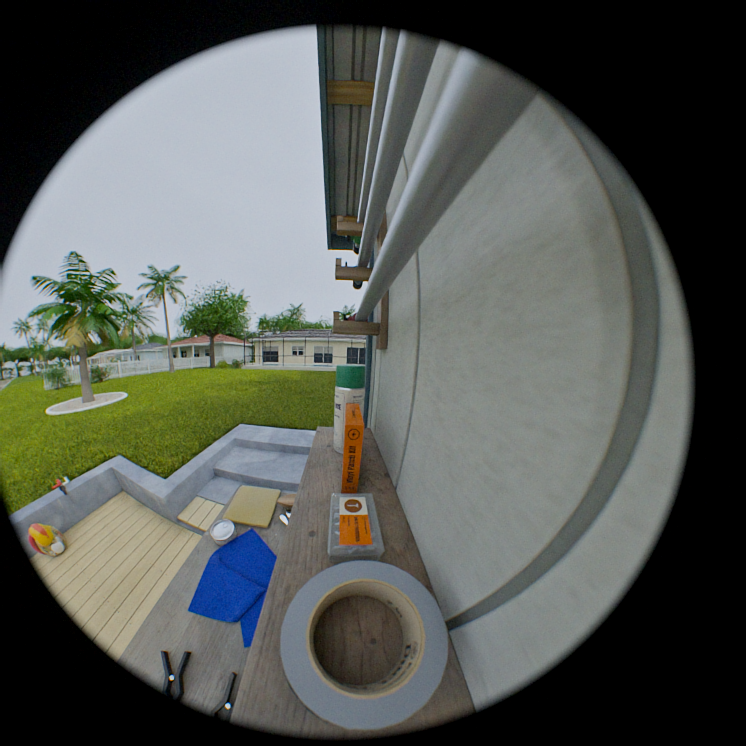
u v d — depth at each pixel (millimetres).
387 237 93
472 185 59
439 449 141
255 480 1478
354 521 159
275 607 70
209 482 1361
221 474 1484
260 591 216
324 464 312
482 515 71
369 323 346
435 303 152
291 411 3130
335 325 348
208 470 1401
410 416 226
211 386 4985
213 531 341
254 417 2760
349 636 51
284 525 460
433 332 162
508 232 51
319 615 65
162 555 518
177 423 2038
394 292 288
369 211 164
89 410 1498
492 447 79
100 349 26212
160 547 564
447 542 94
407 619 53
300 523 174
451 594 62
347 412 256
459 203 79
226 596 184
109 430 1254
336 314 344
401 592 67
